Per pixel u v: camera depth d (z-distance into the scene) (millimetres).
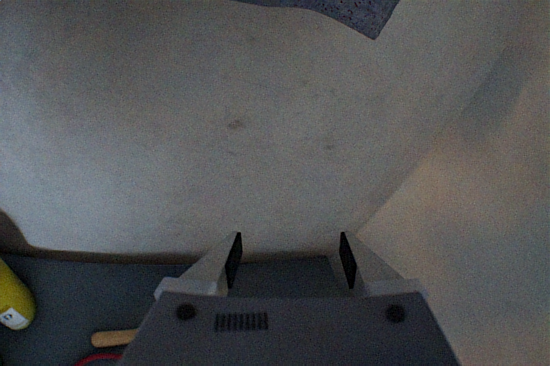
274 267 391
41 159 185
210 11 149
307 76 204
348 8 101
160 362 50
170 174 244
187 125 210
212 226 327
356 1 98
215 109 206
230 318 66
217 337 60
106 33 137
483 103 256
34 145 173
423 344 51
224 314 68
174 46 159
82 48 138
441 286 292
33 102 148
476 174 266
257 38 171
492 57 227
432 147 327
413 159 336
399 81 229
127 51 151
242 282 354
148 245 324
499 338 196
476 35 201
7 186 189
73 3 114
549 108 173
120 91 170
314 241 438
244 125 225
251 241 381
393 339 55
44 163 189
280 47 180
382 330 58
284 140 250
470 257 261
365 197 374
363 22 104
